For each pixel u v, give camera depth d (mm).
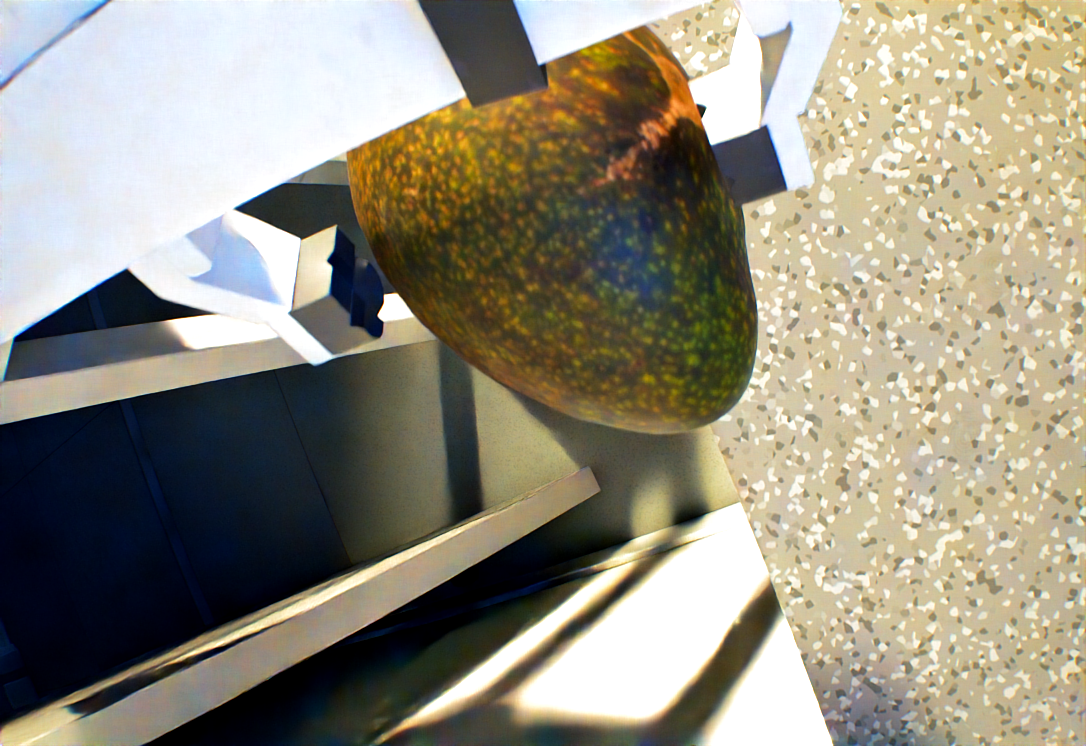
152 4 91
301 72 102
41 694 2368
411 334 891
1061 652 203
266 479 1631
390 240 155
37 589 2226
